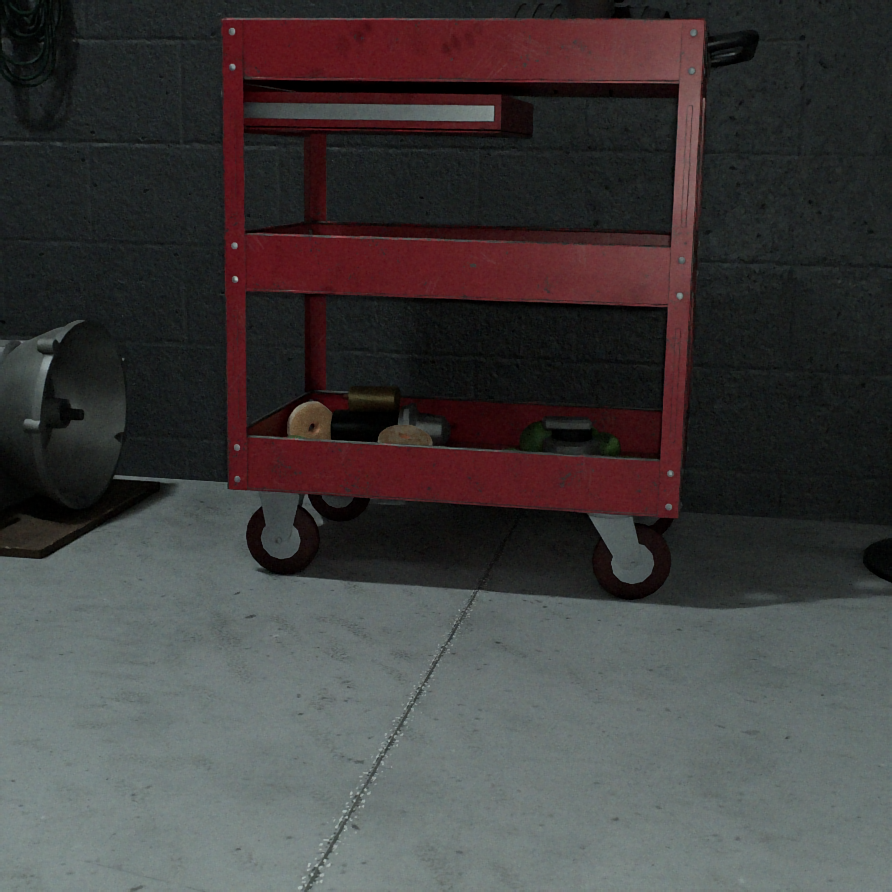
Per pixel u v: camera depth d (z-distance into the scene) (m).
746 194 2.617
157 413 2.932
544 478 2.132
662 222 2.657
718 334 2.678
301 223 2.517
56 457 2.712
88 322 2.584
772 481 2.713
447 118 2.093
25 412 2.448
